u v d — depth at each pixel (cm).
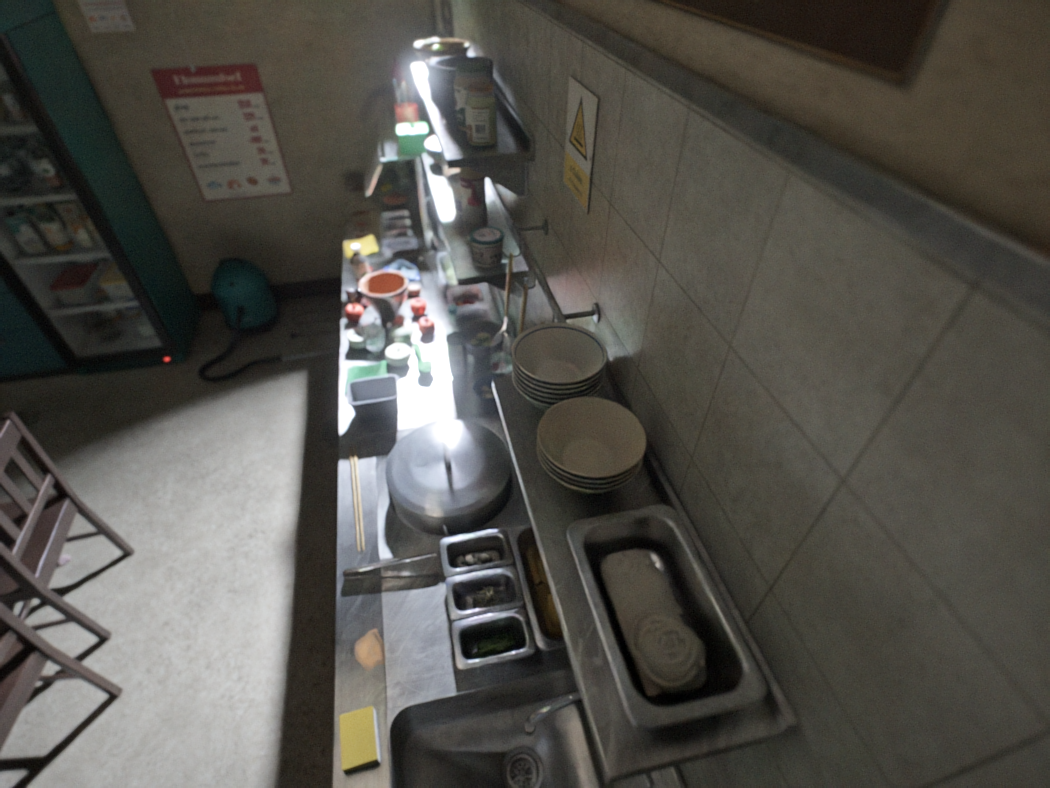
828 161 43.3
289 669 202.1
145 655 206.7
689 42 62.0
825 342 47.2
